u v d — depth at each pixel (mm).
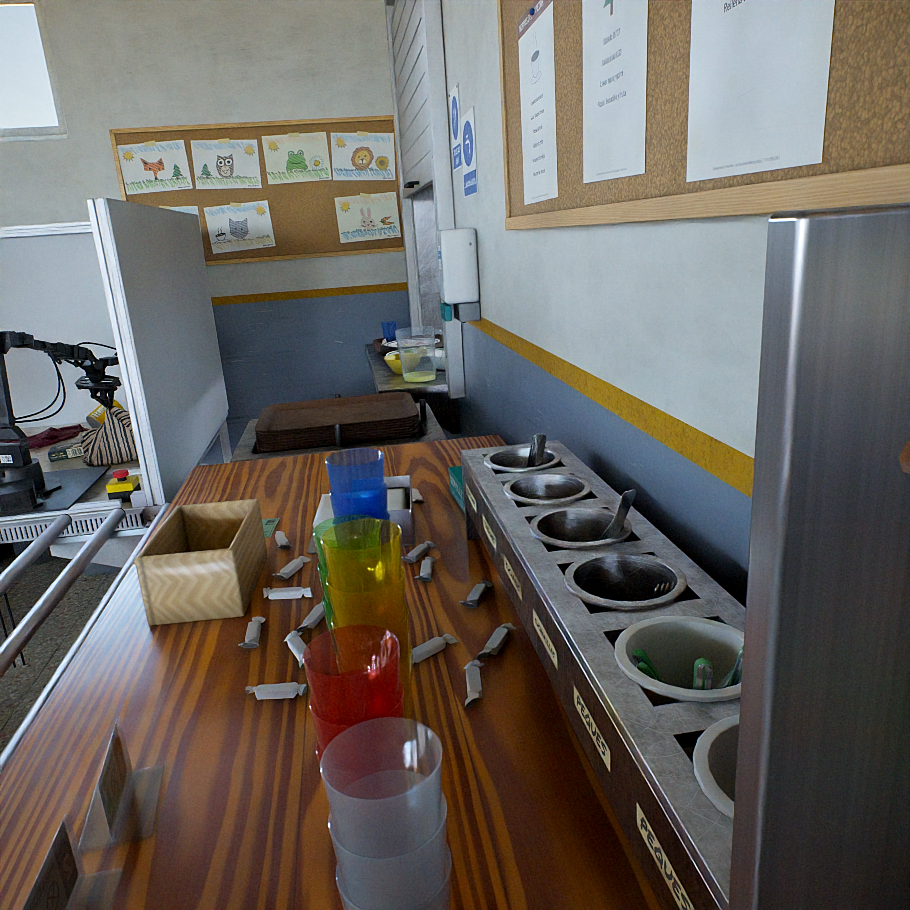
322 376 3724
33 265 2803
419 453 1674
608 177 912
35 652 2690
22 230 2736
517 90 1292
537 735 718
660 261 831
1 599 3137
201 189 3385
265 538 1249
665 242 813
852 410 144
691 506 819
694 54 673
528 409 1538
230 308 3565
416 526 1255
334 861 589
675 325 811
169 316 2210
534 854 582
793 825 173
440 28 2059
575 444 1232
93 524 1902
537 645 742
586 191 998
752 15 578
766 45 564
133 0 3151
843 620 159
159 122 3295
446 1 1969
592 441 1141
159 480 1925
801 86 528
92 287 2855
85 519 1894
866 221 134
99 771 711
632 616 634
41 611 1230
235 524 1152
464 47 1796
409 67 2627
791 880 178
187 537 1152
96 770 712
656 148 773
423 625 935
